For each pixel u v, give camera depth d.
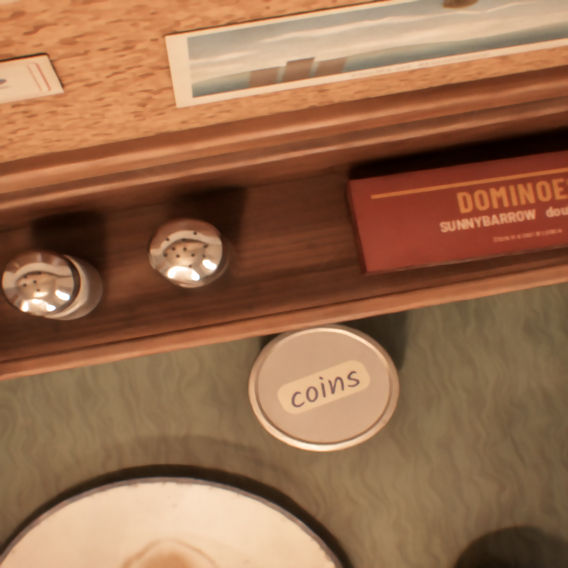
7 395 0.950
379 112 0.506
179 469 0.948
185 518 0.939
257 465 0.949
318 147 0.630
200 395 0.950
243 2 0.330
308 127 0.506
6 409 0.950
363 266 0.697
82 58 0.359
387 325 0.952
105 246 0.729
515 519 0.947
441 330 0.952
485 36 0.422
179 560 0.943
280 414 0.865
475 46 0.436
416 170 0.686
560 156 0.685
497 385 0.951
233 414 0.950
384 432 0.949
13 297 0.644
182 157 0.522
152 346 0.677
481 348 0.952
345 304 0.678
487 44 0.436
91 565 0.944
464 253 0.684
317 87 0.465
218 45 0.370
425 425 0.950
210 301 0.728
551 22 0.417
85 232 0.729
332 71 0.437
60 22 0.318
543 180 0.685
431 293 0.678
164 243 0.643
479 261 0.728
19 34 0.322
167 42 0.356
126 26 0.333
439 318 0.952
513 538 0.947
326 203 0.730
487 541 0.947
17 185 0.518
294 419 0.865
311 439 0.864
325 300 0.728
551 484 0.948
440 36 0.410
